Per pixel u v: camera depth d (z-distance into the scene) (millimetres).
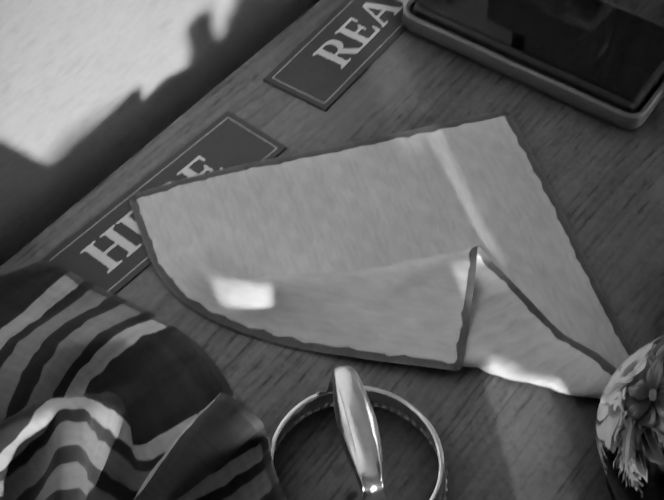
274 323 574
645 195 634
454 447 538
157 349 557
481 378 561
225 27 711
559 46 678
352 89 683
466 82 687
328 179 638
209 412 513
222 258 601
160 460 506
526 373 553
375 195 631
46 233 616
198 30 689
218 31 707
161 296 591
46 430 475
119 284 594
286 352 570
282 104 675
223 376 559
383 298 576
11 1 551
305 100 676
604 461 490
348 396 490
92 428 488
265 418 547
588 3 701
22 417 469
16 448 472
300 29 715
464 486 526
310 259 604
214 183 635
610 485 494
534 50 676
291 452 536
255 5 726
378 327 567
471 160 647
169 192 630
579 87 664
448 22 693
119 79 650
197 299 583
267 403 552
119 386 555
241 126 663
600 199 632
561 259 605
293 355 569
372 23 718
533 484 527
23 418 469
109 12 614
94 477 497
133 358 556
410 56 701
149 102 685
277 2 745
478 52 688
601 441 491
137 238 612
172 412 544
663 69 670
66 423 470
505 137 658
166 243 609
